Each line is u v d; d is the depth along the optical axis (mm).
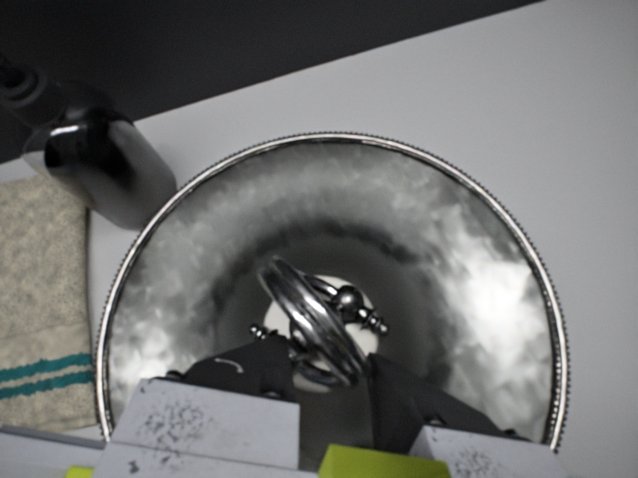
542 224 338
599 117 364
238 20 326
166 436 94
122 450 87
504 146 361
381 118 377
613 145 355
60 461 92
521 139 362
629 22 393
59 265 328
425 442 116
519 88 378
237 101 392
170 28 314
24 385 309
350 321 205
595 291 319
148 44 321
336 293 194
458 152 362
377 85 388
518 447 122
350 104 383
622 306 315
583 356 306
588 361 305
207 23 320
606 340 308
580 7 401
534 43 391
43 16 275
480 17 401
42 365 309
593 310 315
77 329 317
